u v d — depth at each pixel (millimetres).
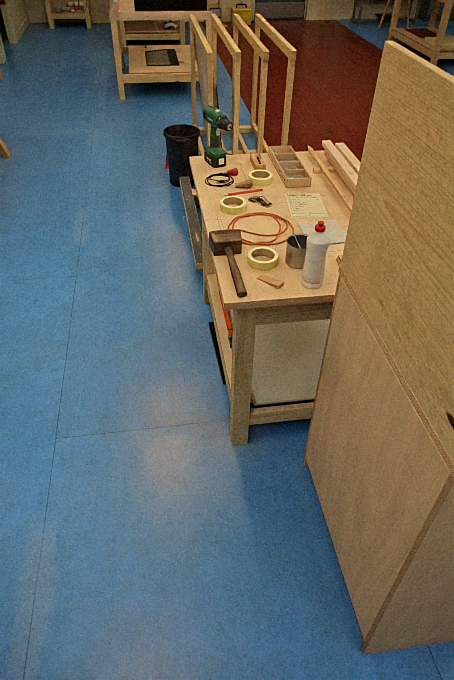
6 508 1930
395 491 1233
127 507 1938
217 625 1635
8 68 6438
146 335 2682
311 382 2149
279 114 5331
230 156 2454
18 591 1707
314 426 1877
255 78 4624
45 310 2828
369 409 1346
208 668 1547
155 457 2108
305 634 1620
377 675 1542
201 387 2407
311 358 2262
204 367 2508
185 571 1761
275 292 1632
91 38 7750
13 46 7277
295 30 8395
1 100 5511
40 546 1822
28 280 3039
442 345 968
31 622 1637
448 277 929
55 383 2414
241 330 1738
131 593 1705
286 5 8927
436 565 1214
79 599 1689
